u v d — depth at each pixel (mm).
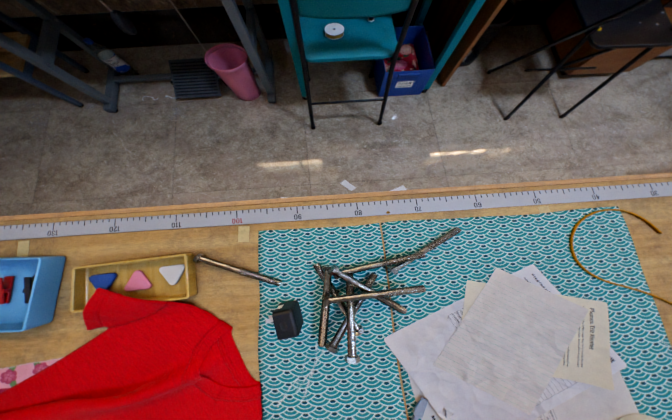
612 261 318
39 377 284
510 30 1393
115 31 1263
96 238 328
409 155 1210
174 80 1233
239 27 840
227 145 1227
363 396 282
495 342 294
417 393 283
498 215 333
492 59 1346
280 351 294
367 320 302
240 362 290
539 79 1314
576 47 875
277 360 292
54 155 1217
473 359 289
